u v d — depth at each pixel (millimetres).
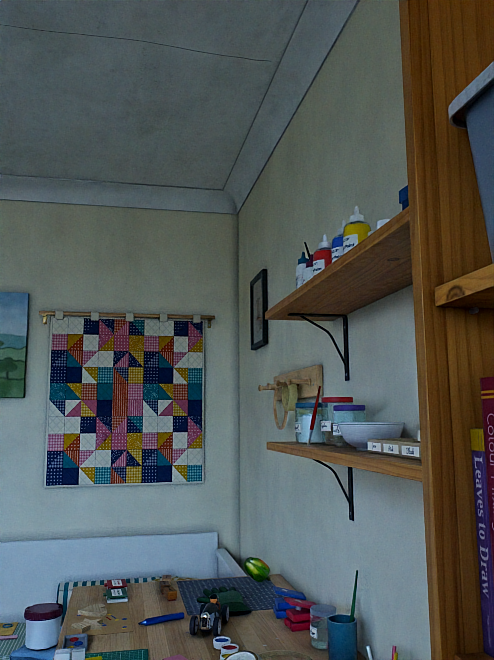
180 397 2864
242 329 2883
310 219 1863
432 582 530
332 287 1215
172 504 2801
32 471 2698
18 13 1678
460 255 575
